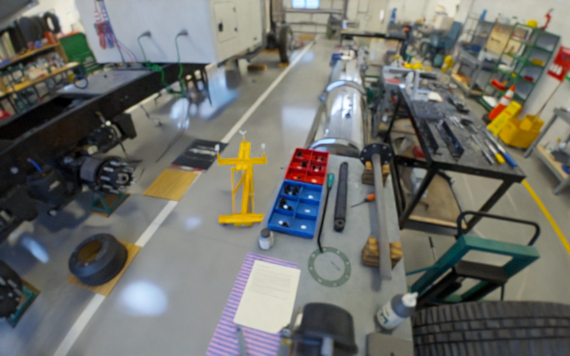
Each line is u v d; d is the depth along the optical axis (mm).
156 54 2988
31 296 1567
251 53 4473
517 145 3364
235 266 1929
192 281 1818
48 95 4255
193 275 1858
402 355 688
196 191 2631
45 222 2223
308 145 1860
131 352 1402
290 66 6828
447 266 1232
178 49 2869
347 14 11679
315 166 1509
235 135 3611
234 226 2254
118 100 2345
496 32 4875
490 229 2206
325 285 924
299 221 1177
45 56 5557
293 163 1556
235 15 3062
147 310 1626
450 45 7160
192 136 3593
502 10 4668
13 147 1445
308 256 1028
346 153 1773
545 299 1611
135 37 2877
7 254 1877
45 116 2226
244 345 749
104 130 2303
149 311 1621
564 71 2954
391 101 3987
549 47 3289
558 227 2186
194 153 3217
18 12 4221
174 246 2066
